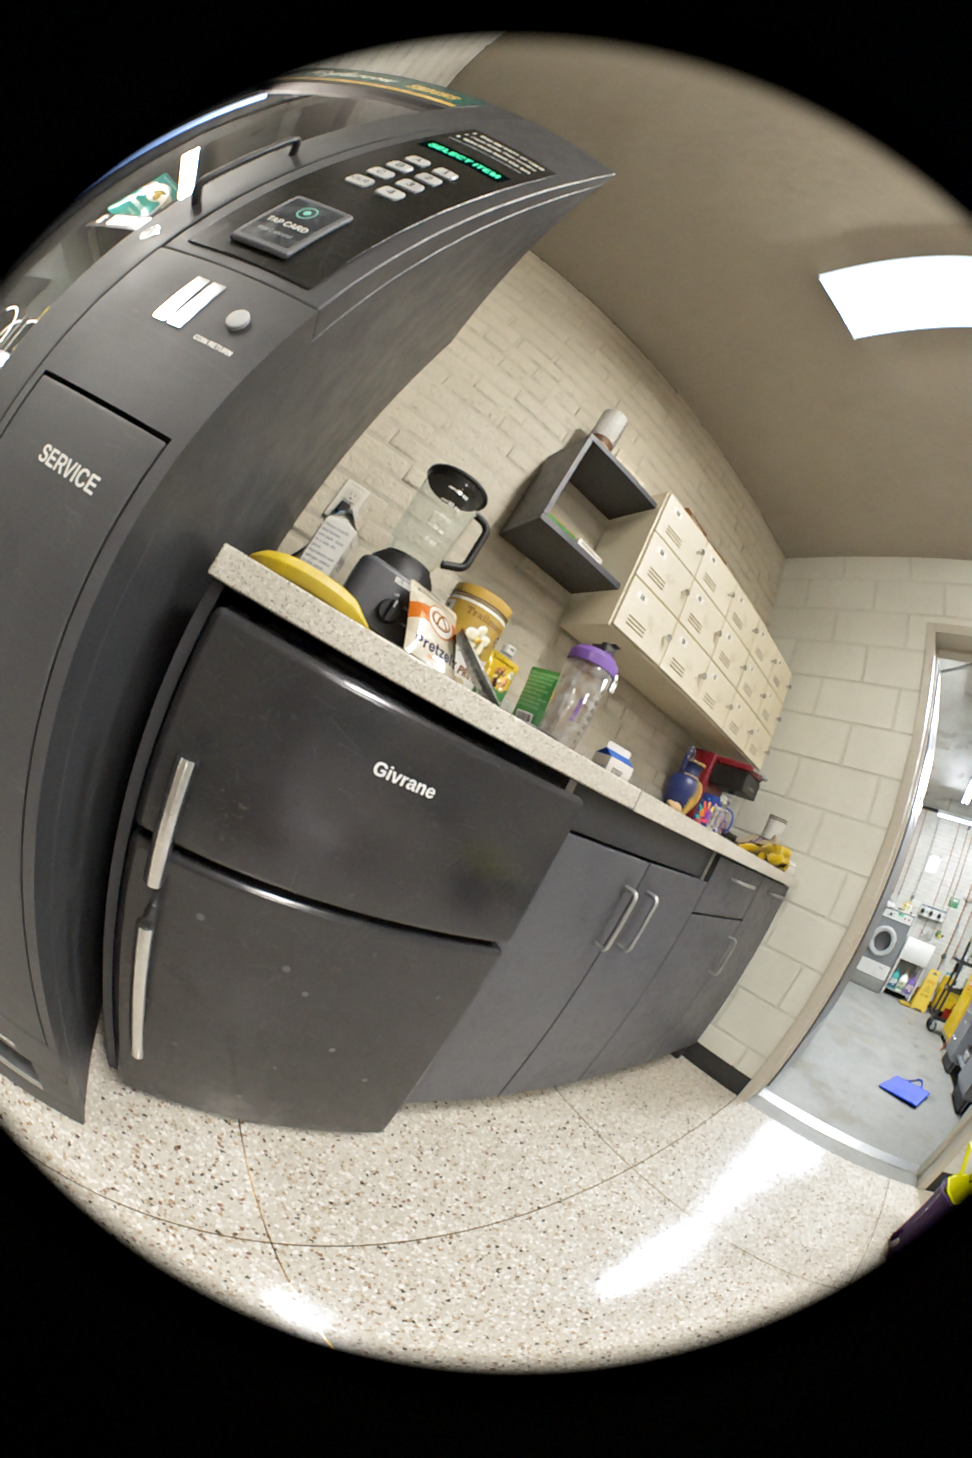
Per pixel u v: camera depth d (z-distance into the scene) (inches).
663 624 47.16
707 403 56.36
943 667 82.24
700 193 19.02
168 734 12.28
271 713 14.42
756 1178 19.11
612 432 44.07
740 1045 44.75
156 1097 10.93
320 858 16.08
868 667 57.45
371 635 16.62
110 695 10.21
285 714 14.72
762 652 60.89
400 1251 8.33
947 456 31.41
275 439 13.80
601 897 28.33
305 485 26.87
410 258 9.27
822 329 30.07
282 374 9.58
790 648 73.01
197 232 4.07
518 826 21.07
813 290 25.04
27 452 3.96
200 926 13.27
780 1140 26.34
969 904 119.43
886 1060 50.05
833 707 60.93
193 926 13.09
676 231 27.18
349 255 7.53
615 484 45.31
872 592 60.70
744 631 57.05
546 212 13.74
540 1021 27.82
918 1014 94.24
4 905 4.53
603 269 38.92
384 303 11.68
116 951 10.81
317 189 5.47
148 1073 10.51
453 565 31.04
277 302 7.15
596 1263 9.24
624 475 42.97
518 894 21.80
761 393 47.84
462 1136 23.56
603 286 42.26
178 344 5.99
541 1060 29.18
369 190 6.50
